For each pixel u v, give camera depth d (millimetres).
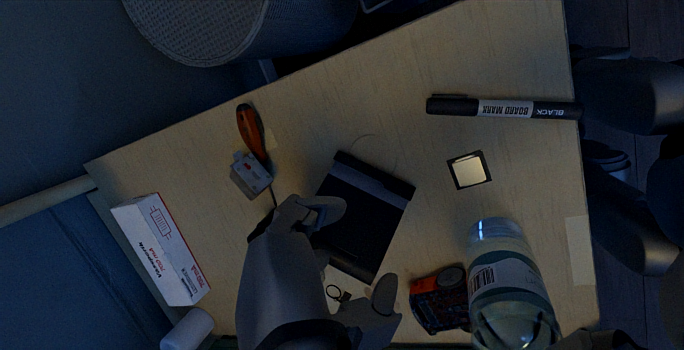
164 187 505
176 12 884
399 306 456
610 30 907
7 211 454
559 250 350
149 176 505
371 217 358
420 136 345
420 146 349
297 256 182
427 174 360
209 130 430
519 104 291
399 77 326
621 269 1177
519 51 285
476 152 332
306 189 421
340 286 476
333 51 1171
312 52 1196
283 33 1200
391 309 207
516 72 293
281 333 146
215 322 621
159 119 769
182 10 905
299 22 1165
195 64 908
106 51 686
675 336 103
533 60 285
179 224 531
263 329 156
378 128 356
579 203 323
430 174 359
